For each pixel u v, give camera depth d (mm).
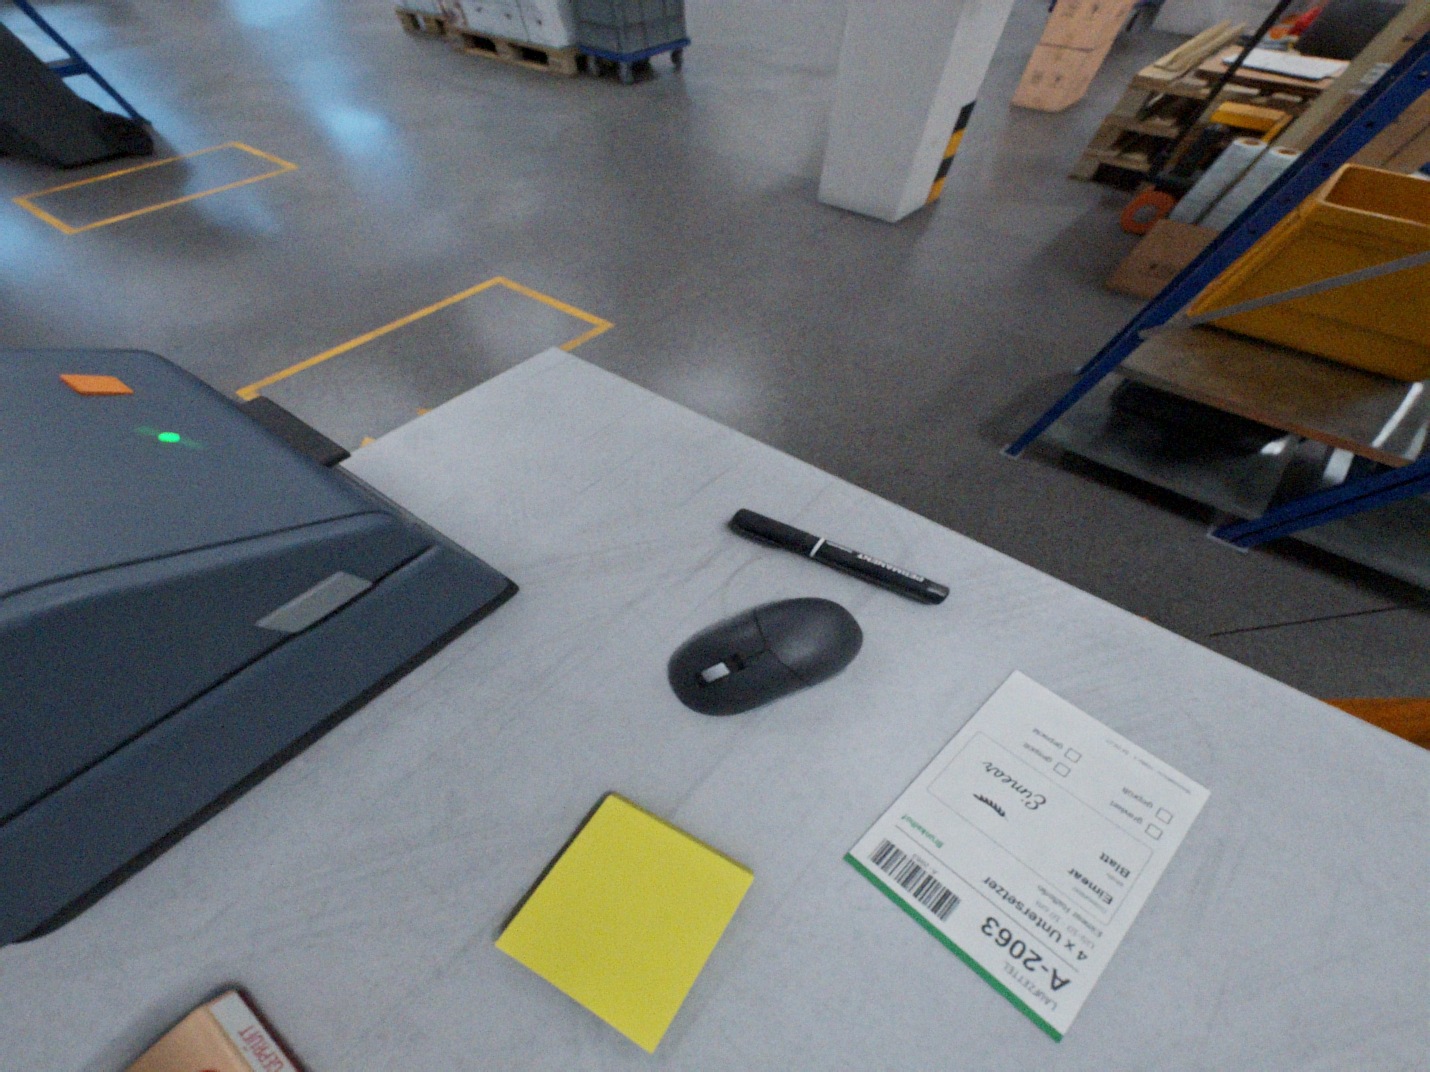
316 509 163
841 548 278
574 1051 179
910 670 256
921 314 1756
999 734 238
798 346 1654
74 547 126
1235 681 253
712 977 190
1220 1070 177
